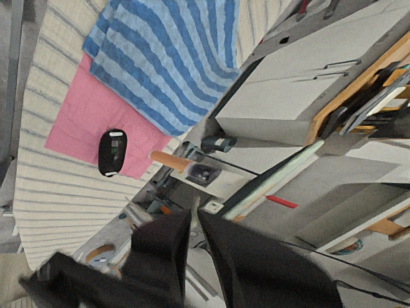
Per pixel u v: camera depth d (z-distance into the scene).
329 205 1.144
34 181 0.233
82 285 0.059
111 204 0.369
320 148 1.243
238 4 0.176
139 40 0.151
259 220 1.431
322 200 1.174
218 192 1.348
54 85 0.168
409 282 0.856
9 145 0.739
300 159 1.014
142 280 0.052
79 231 0.382
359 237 1.022
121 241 2.717
